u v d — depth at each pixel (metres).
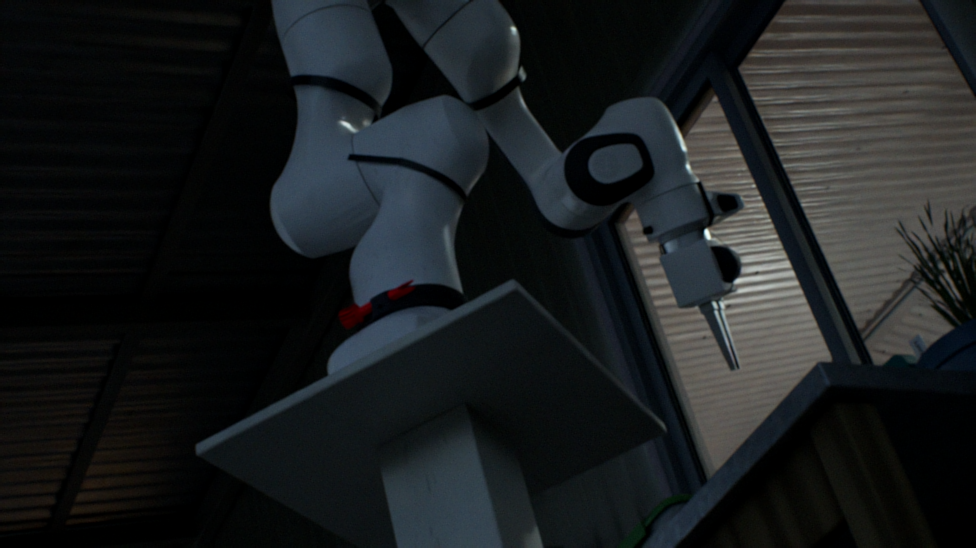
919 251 1.893
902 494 1.424
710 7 2.674
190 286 4.018
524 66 3.283
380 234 1.561
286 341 4.337
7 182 3.476
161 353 4.222
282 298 4.171
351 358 1.404
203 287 4.038
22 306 3.806
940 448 1.613
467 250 3.491
